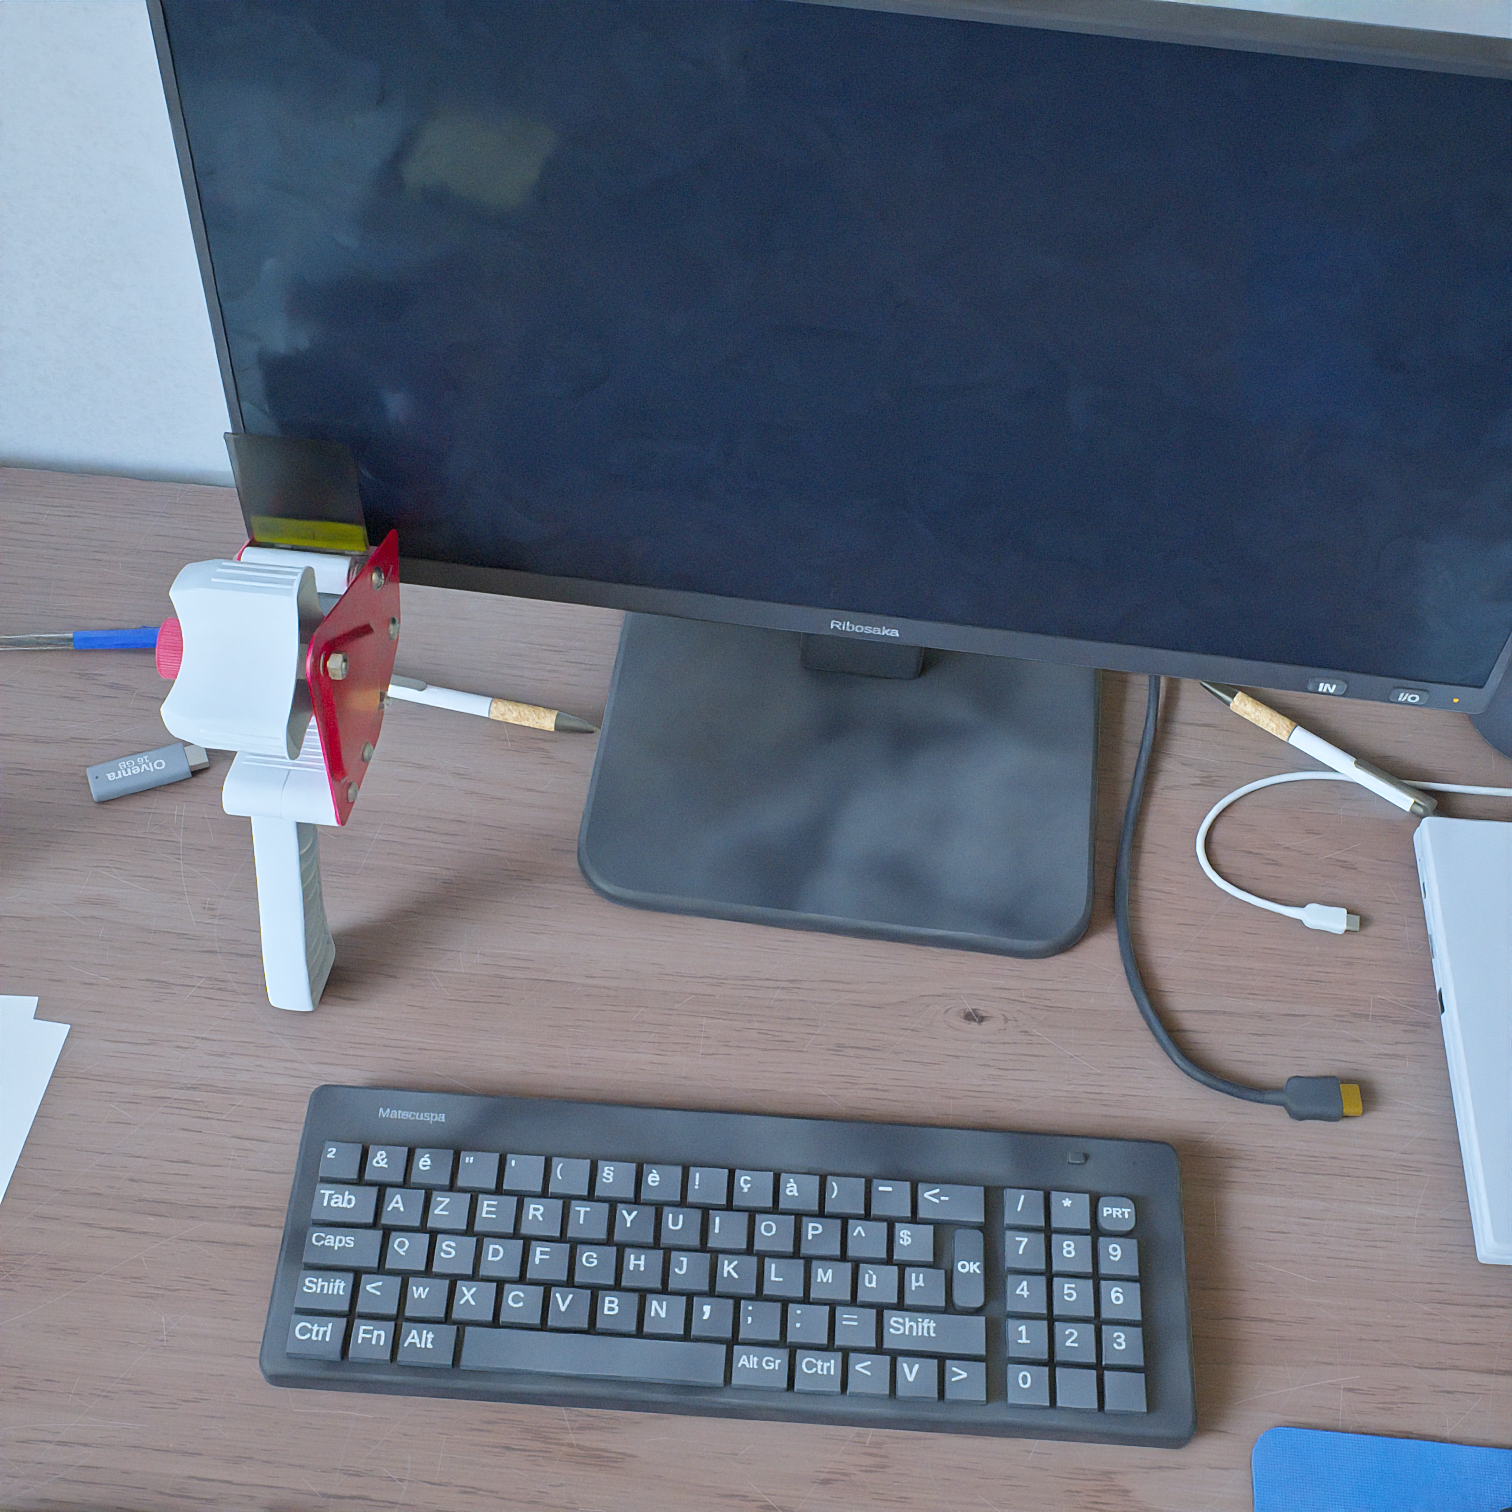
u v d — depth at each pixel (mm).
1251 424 852
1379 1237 946
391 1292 892
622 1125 945
